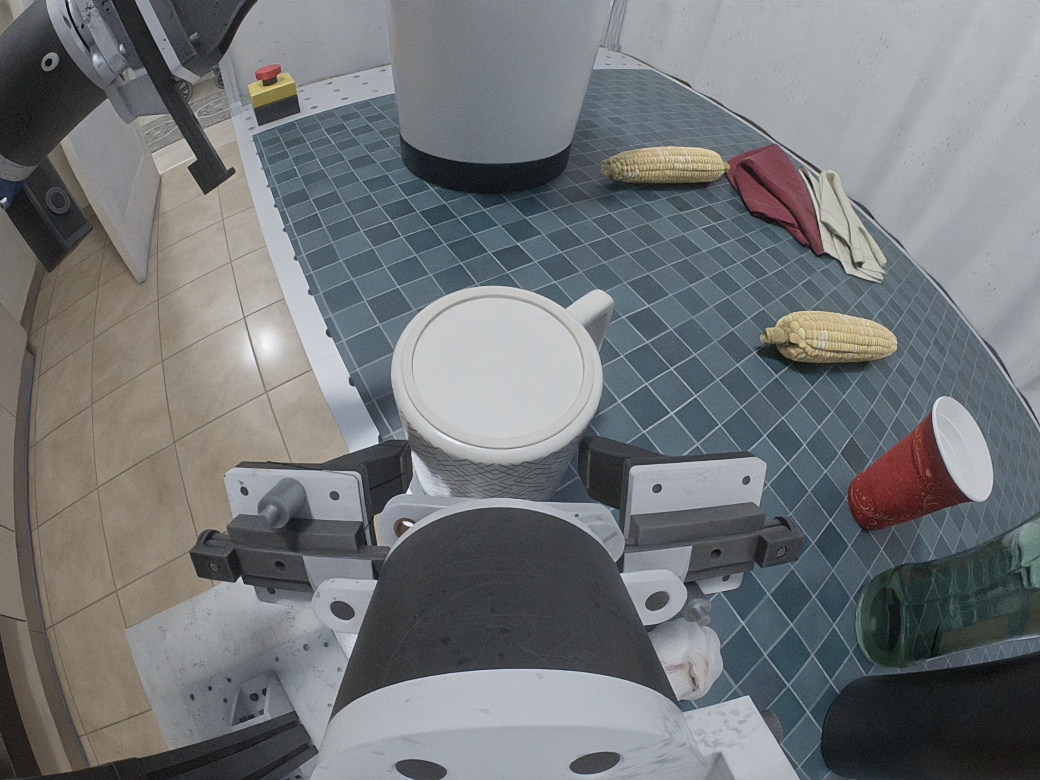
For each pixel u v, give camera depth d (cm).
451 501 9.4
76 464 88.0
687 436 30.0
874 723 15.4
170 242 139.5
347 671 5.3
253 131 47.8
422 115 35.1
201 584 81.9
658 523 11.0
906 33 34.1
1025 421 38.5
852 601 24.2
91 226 15.0
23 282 100.3
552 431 15.4
